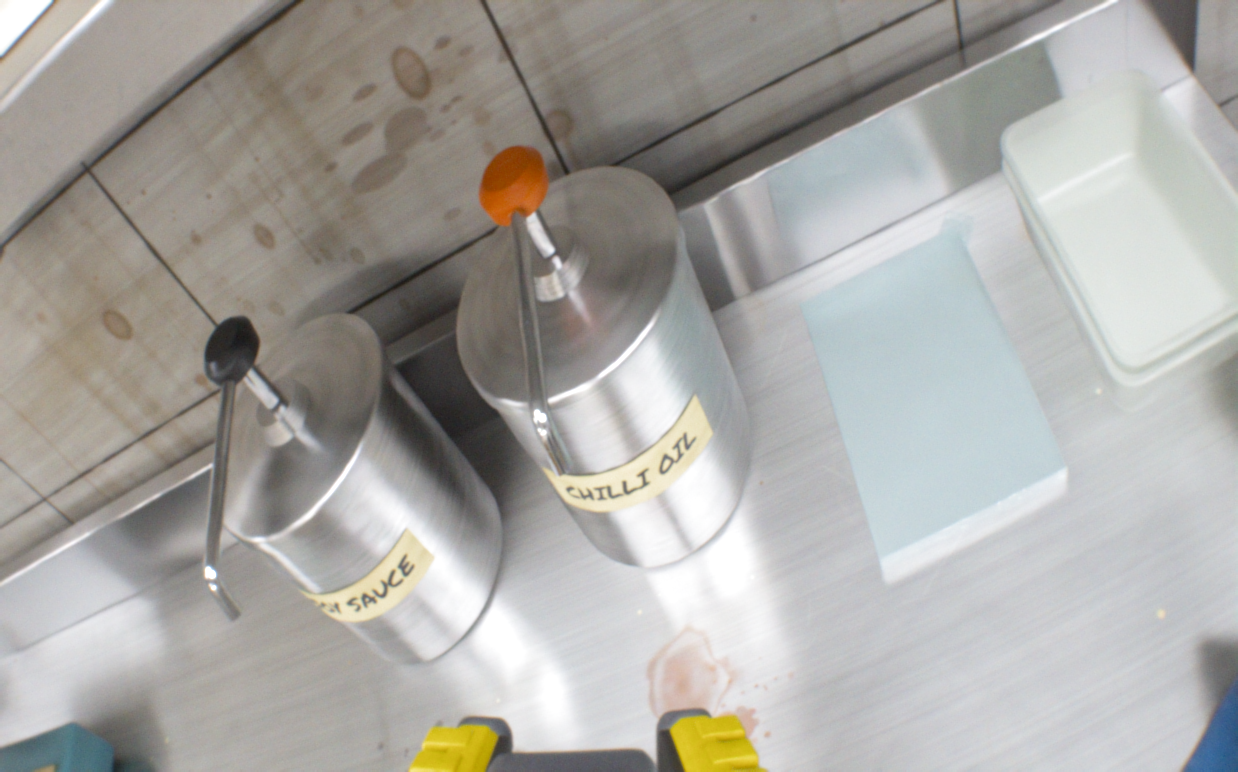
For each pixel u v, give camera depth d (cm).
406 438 54.4
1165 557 42.5
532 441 49.9
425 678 61.1
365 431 50.7
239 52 51.5
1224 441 43.6
